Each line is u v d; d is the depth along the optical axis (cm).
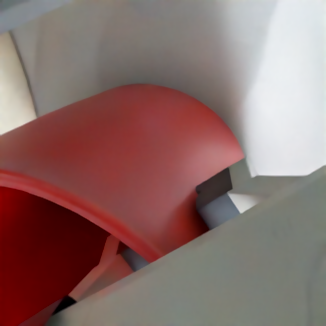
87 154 12.2
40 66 20.8
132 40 19.1
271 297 5.9
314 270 5.8
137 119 15.1
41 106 21.7
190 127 16.4
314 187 7.4
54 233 21.1
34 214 20.3
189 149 15.0
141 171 12.5
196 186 13.1
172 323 6.6
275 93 18.4
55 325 8.5
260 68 18.1
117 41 19.3
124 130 14.1
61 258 20.9
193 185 13.6
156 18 18.4
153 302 7.3
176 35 18.5
